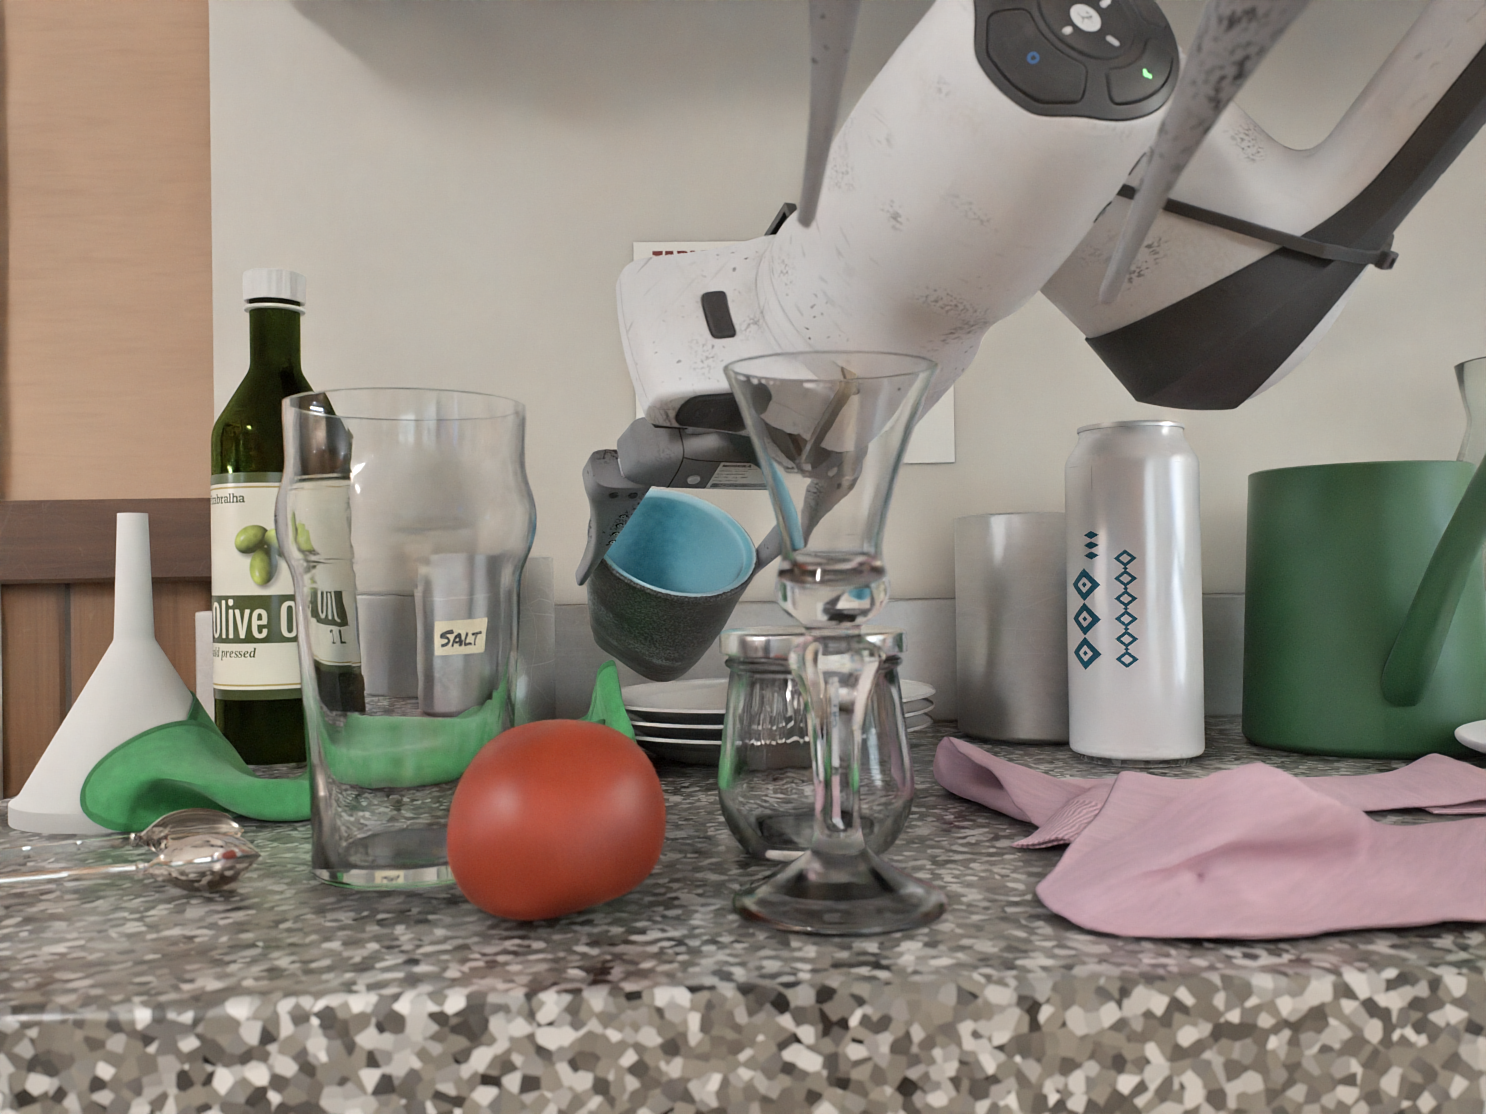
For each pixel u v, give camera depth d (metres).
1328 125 0.817
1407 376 0.818
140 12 0.828
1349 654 0.620
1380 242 0.418
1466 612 0.619
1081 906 0.338
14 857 0.407
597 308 0.803
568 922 0.351
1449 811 0.478
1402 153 0.399
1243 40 0.246
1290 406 0.815
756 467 0.527
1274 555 0.653
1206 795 0.349
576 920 0.353
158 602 0.822
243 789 0.490
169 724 0.515
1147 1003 0.294
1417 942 0.320
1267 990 0.295
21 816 0.494
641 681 0.792
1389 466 0.617
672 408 0.440
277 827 0.492
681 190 0.805
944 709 0.797
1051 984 0.295
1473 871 0.373
